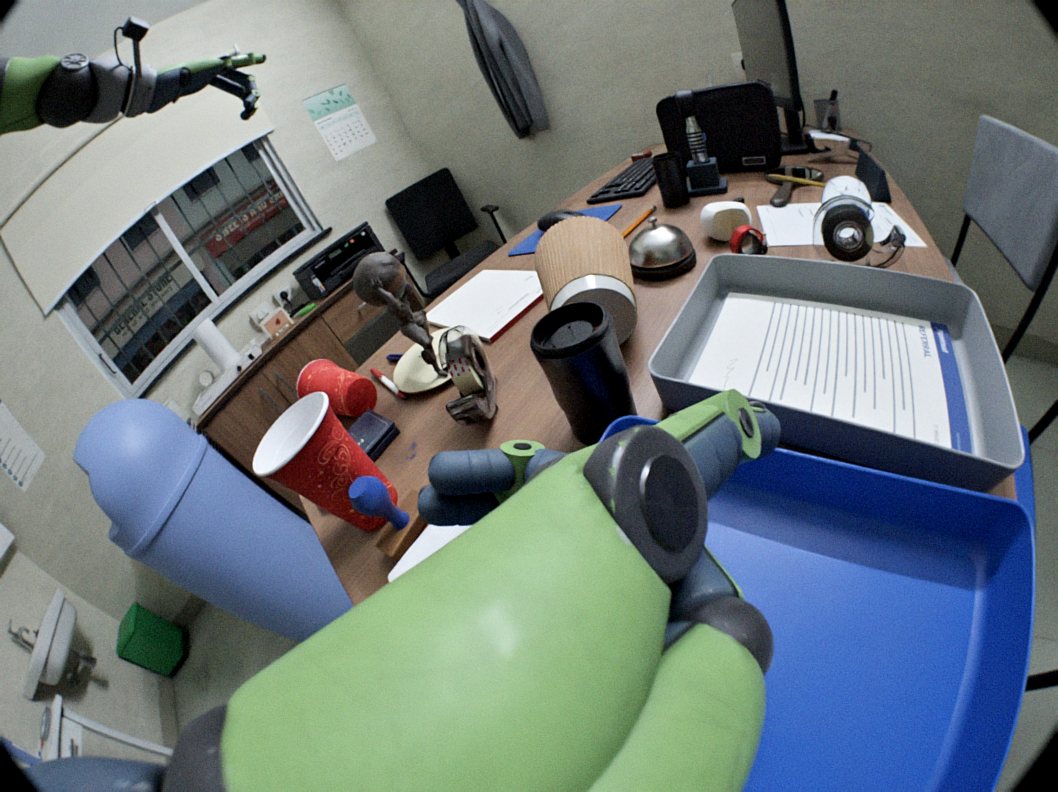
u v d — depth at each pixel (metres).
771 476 0.151
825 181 0.399
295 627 0.848
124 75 0.109
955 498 0.075
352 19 1.227
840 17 0.375
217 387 1.073
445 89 1.406
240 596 0.710
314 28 1.140
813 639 0.097
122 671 0.616
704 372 0.239
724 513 0.165
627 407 0.224
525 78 1.071
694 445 0.052
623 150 1.203
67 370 0.719
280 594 0.807
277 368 1.223
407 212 1.819
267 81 1.107
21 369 0.503
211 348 1.103
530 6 0.880
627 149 1.190
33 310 0.529
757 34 0.422
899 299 0.177
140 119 0.698
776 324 0.239
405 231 1.864
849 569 0.109
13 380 0.465
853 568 0.108
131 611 0.852
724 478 0.055
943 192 0.483
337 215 1.633
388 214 1.847
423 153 1.861
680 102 0.424
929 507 0.088
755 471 0.157
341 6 1.164
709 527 0.163
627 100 1.027
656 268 0.360
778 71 0.397
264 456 0.220
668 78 0.875
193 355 1.229
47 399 0.635
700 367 0.244
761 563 0.136
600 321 0.211
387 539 0.231
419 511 0.103
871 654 0.076
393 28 1.202
